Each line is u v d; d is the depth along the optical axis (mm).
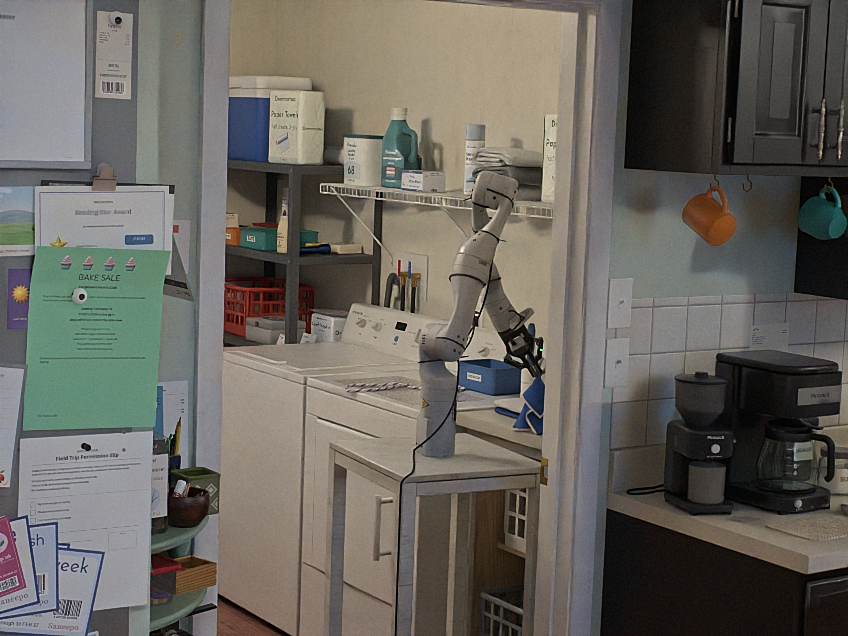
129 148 2487
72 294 2457
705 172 3522
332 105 6586
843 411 4256
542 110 5450
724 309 3973
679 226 3863
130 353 2528
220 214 3171
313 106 6186
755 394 3690
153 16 2496
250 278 6937
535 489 4028
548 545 3843
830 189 3779
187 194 3144
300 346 6036
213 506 3076
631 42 3706
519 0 3539
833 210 3765
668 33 3603
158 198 2518
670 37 3598
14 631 2470
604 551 3849
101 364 2503
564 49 3746
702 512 3619
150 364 2549
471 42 5773
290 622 5482
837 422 4248
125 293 2511
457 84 5854
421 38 6035
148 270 2519
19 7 2354
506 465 4025
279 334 6323
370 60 6335
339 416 5166
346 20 6472
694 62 3538
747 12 3458
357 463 4094
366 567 5038
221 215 3173
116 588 2562
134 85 2480
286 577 5494
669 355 3890
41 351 2446
